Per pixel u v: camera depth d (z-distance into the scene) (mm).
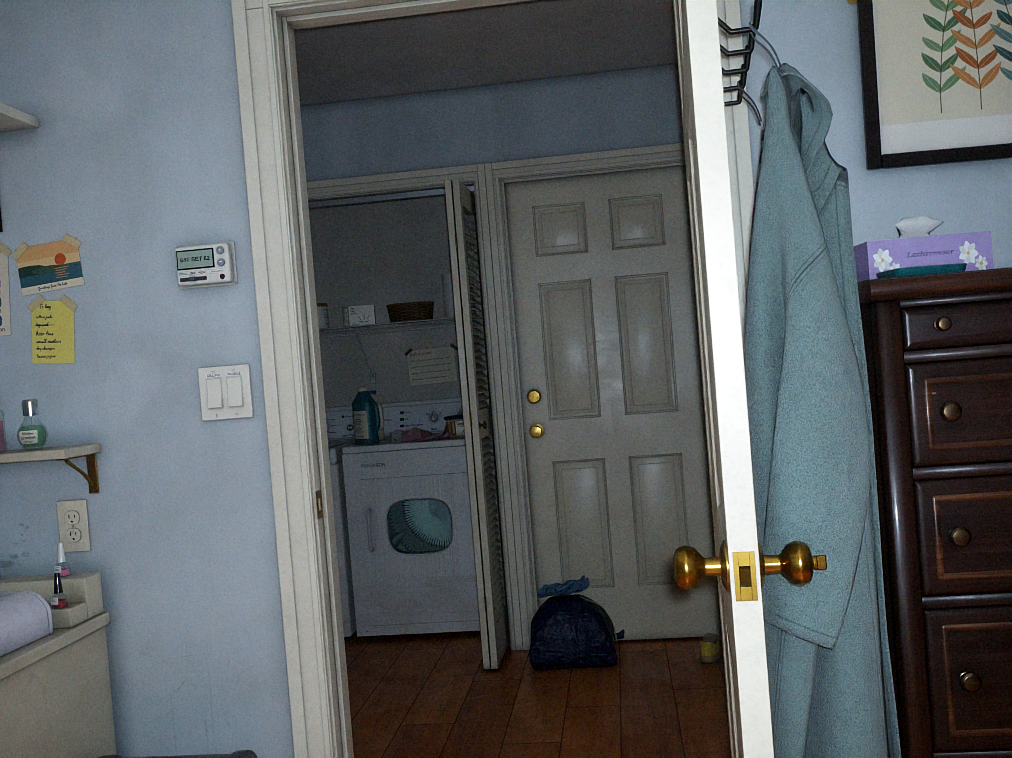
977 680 1511
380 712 3545
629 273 4135
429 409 5025
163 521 2134
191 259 2081
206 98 2100
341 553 4502
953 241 1772
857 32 1945
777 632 1291
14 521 2173
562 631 3884
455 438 4489
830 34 1951
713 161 1124
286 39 2115
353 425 5053
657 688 3565
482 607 3909
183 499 2127
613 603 4176
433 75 3952
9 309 2161
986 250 1770
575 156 4101
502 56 3781
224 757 1942
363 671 4058
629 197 4131
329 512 2145
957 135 1918
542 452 4195
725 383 1129
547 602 3962
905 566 1543
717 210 1125
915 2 1921
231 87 2093
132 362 2133
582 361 4168
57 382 2154
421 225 5193
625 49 3815
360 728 3399
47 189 2146
